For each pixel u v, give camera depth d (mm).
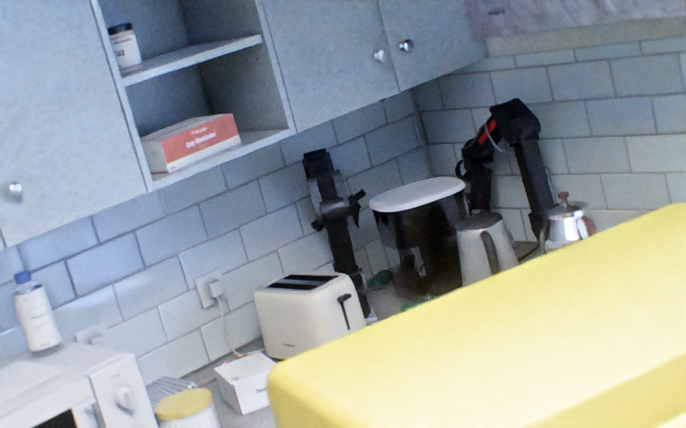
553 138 3305
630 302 1739
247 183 3242
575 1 2529
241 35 2920
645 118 3064
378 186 3550
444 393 1592
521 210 3481
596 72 3123
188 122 2901
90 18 2557
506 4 2664
